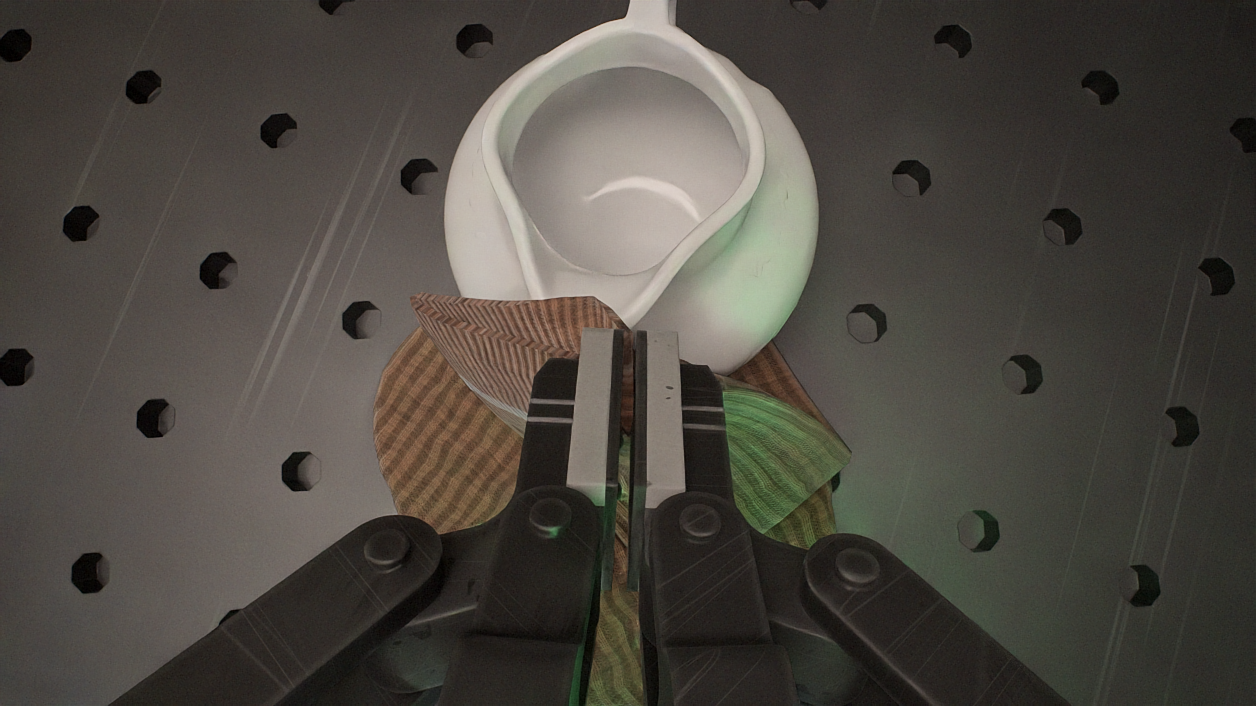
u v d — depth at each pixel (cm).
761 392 17.8
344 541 9.8
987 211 26.7
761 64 27.6
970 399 25.7
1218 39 27.5
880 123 27.2
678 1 28.0
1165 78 27.3
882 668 9.1
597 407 12.0
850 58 27.6
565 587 9.4
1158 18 27.6
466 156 20.7
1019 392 27.0
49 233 27.1
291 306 26.5
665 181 25.6
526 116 19.1
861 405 25.8
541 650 8.3
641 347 13.2
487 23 27.9
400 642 9.7
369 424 25.9
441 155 27.2
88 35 28.1
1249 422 25.5
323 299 26.6
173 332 26.5
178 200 27.2
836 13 27.8
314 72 27.8
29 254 27.0
